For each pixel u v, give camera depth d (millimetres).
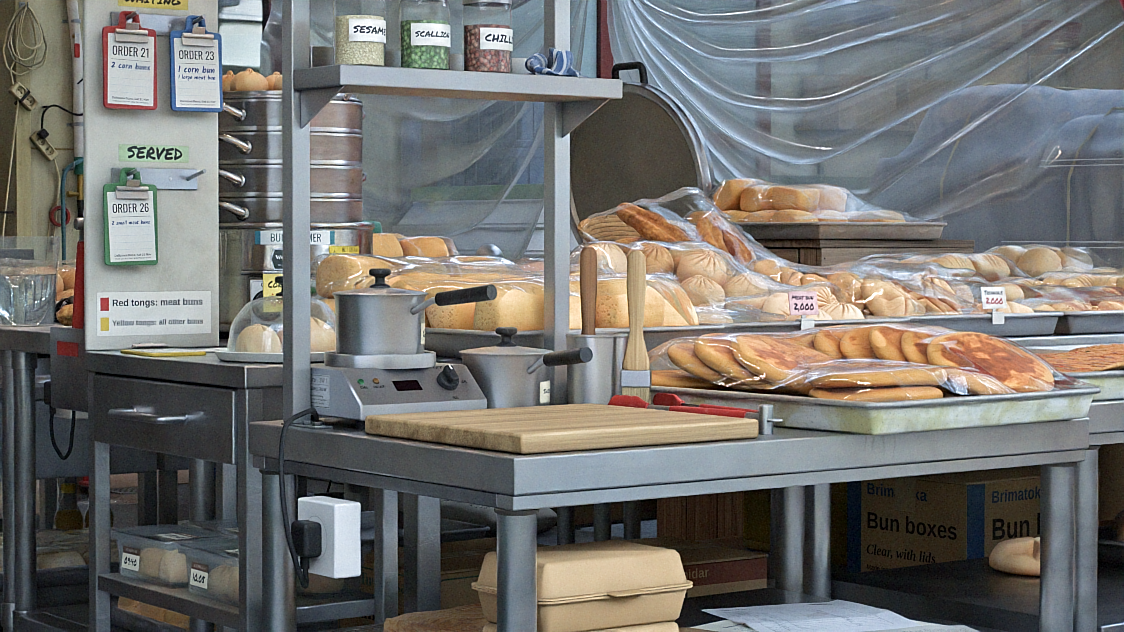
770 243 5210
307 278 2692
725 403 2742
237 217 3549
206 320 3286
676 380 2873
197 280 3276
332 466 2601
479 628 2735
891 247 5210
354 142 3628
